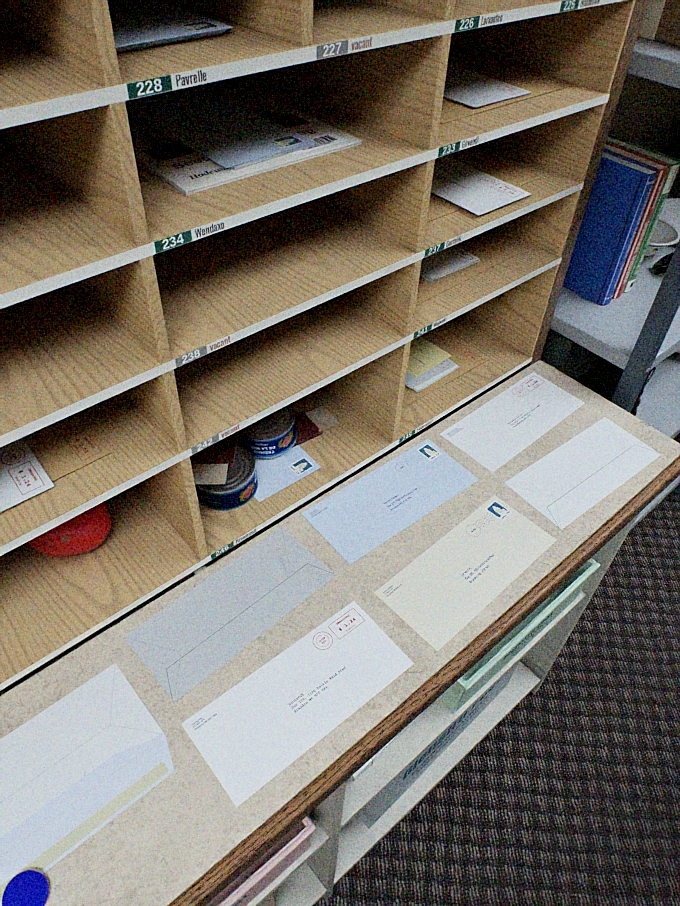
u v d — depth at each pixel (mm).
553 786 1477
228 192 580
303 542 858
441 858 1369
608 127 866
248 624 770
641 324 1114
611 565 1913
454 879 1342
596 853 1381
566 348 1625
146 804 630
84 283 660
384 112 686
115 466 658
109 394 571
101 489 636
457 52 929
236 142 639
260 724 688
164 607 784
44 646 722
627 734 1564
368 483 932
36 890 568
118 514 855
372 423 983
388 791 1217
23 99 404
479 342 1146
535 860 1370
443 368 1080
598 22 787
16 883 571
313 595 802
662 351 1061
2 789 630
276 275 703
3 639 726
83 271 490
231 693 711
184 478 702
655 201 1043
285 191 584
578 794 1466
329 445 956
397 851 1376
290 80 775
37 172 601
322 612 786
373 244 757
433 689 722
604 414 1053
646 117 1487
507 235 1028
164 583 785
